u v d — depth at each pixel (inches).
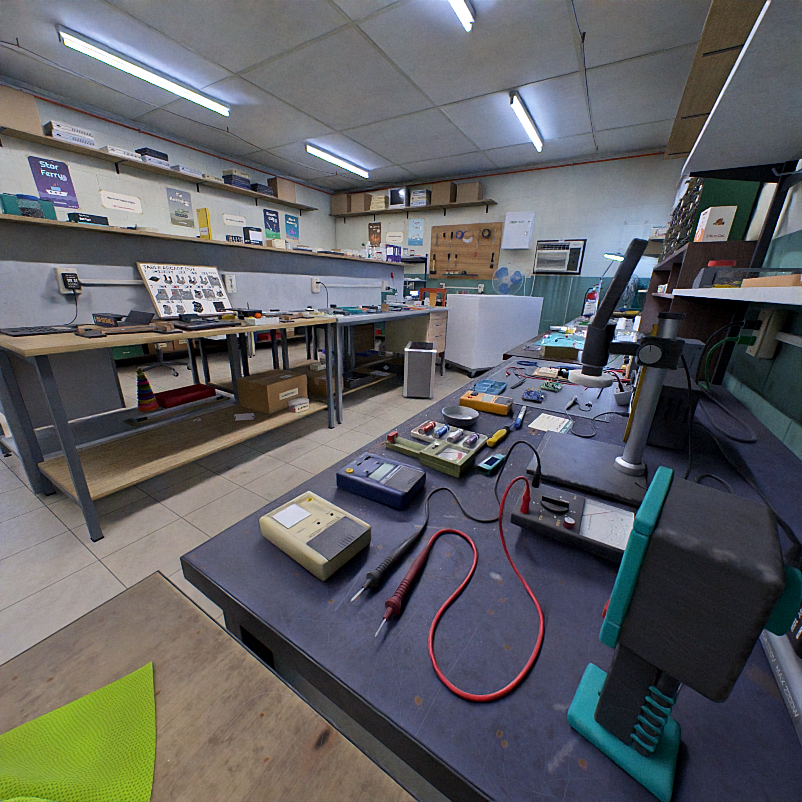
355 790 8.08
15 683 9.95
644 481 20.54
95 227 61.91
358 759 8.60
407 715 9.51
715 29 59.56
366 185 228.73
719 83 74.83
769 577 5.56
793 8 17.30
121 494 66.68
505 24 84.19
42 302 61.48
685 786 8.32
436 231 212.92
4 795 7.27
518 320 157.67
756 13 55.89
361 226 241.29
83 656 10.70
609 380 20.54
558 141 150.28
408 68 102.68
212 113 135.05
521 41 89.83
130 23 88.02
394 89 114.08
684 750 8.97
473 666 10.79
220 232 183.63
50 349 45.30
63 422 48.55
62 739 8.74
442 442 23.83
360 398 126.03
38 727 8.96
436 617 12.17
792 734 9.37
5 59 104.80
